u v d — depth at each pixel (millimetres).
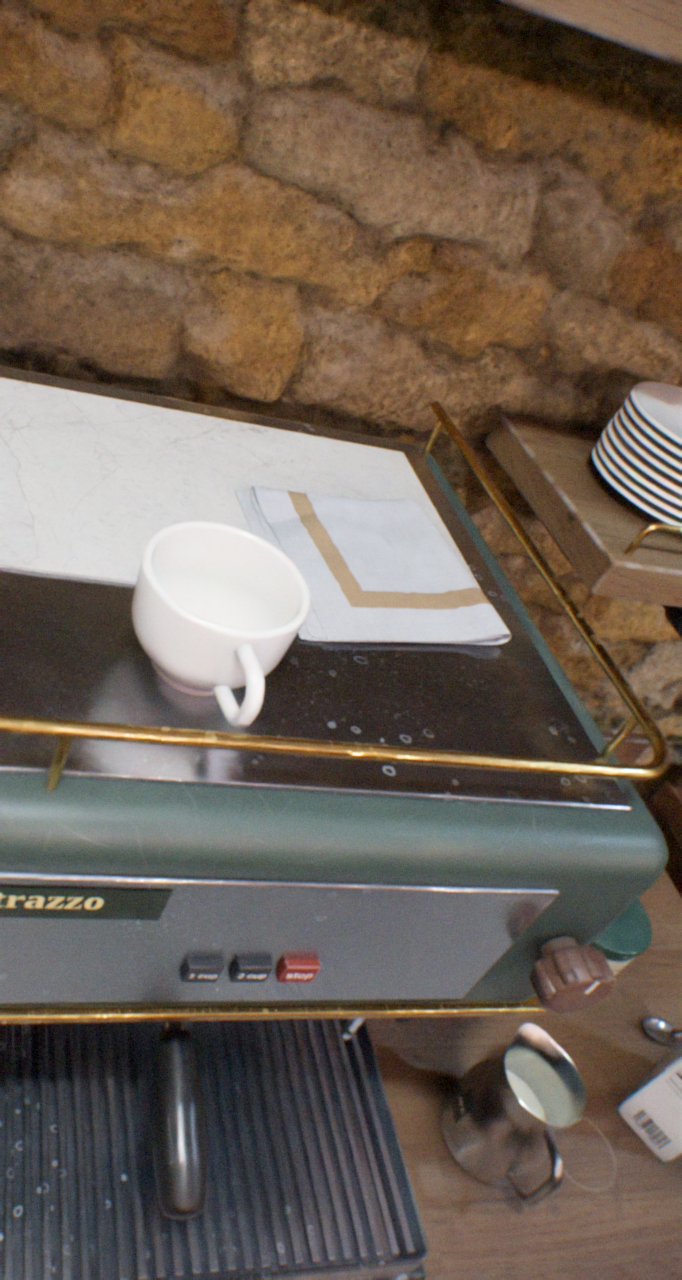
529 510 1025
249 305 805
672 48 471
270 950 502
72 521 578
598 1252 806
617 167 792
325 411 903
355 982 542
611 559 710
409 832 475
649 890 1156
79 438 656
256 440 729
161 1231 663
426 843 476
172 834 436
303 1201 676
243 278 804
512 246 808
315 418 902
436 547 663
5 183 706
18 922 447
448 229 780
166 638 455
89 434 664
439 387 885
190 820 440
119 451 658
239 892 459
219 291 807
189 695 494
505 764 466
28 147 696
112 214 733
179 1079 588
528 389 916
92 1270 634
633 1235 826
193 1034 779
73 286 769
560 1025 970
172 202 742
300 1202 675
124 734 408
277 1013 559
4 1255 600
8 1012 513
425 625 597
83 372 833
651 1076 892
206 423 727
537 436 851
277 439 741
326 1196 713
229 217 759
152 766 450
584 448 862
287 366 850
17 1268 623
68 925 455
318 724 506
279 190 758
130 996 512
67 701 466
